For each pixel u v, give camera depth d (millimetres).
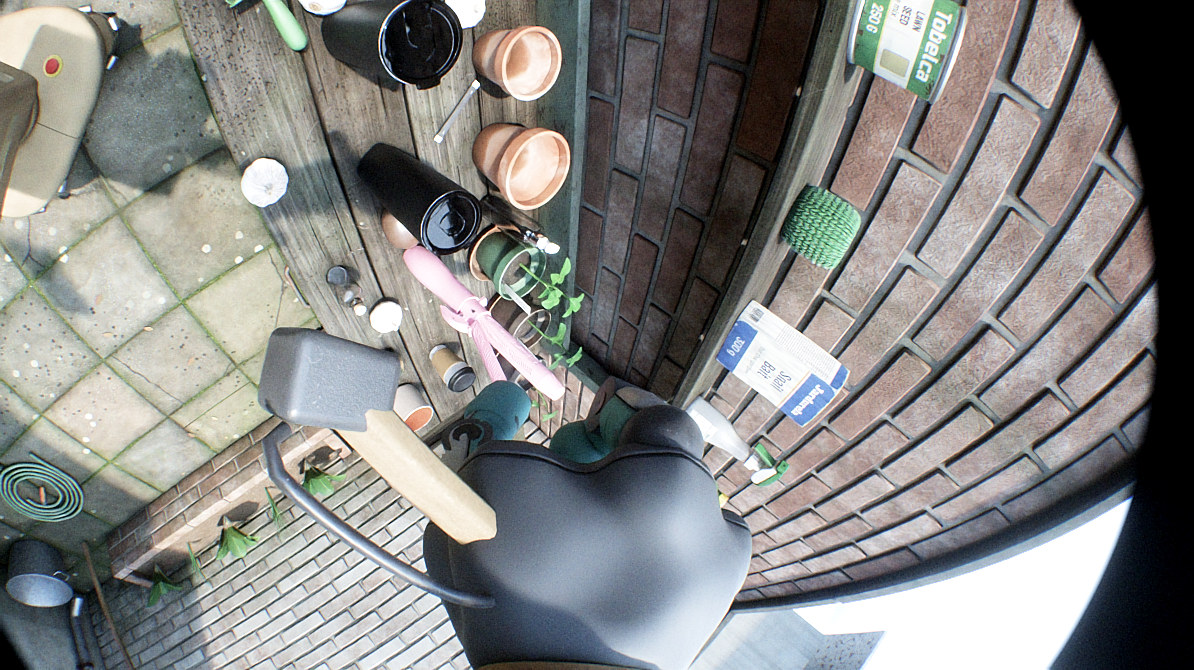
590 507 93
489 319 571
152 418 1152
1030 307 251
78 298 756
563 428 159
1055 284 212
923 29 160
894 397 473
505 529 87
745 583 1160
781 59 382
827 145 348
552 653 70
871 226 405
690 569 81
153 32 580
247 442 1542
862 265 440
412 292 739
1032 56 140
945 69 163
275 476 56
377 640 1283
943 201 313
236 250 1142
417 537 1598
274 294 1346
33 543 730
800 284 540
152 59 622
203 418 1353
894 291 416
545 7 524
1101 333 164
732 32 408
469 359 1002
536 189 665
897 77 208
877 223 396
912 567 537
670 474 91
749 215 553
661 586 79
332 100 433
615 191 747
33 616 583
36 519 756
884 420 510
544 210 840
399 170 454
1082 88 104
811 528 759
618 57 572
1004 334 295
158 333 1045
